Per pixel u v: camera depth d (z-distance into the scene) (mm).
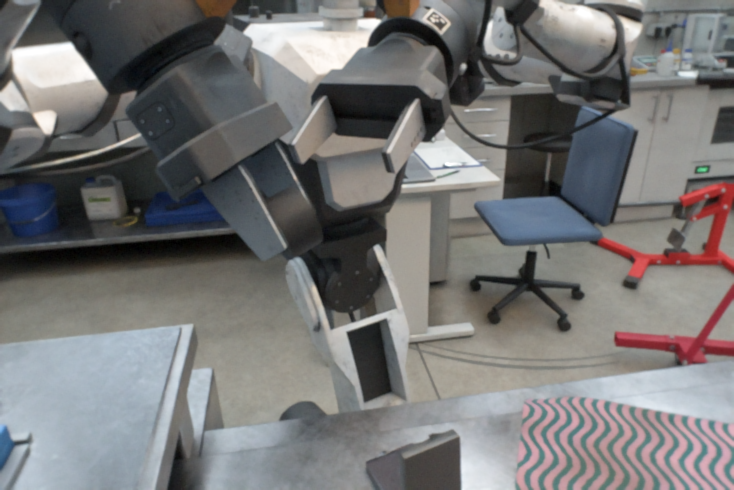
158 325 2475
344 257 900
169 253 3183
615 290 2671
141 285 2830
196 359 2233
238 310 2579
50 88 528
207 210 3001
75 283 2867
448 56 466
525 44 583
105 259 3128
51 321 2527
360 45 731
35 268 3041
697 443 650
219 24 339
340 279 918
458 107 2904
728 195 2735
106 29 295
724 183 2726
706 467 617
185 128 310
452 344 2289
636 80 2987
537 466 624
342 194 807
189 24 305
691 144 3243
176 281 2862
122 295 2737
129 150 3365
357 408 919
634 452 640
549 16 573
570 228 2238
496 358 2192
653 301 2569
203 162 300
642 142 3181
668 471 613
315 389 2045
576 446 650
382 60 452
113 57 301
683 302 2554
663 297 2600
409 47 451
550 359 2178
